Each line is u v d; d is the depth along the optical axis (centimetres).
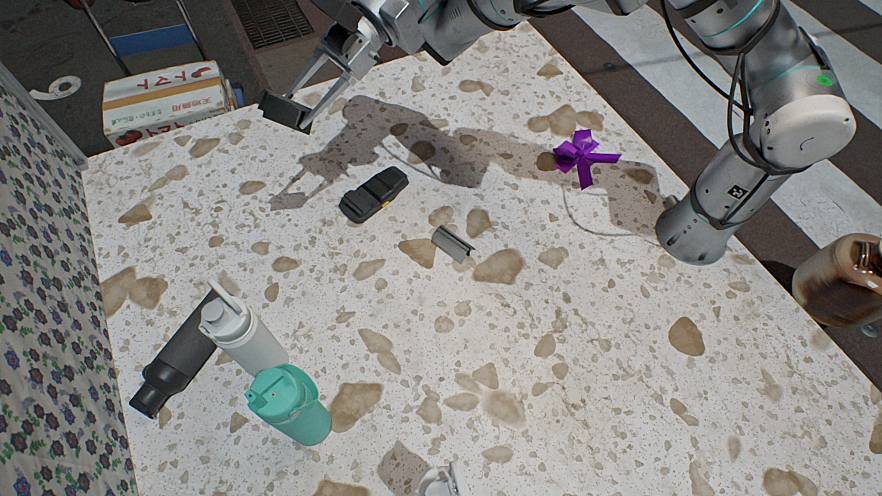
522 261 101.7
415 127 120.7
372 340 92.2
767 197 84.7
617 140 120.0
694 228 96.2
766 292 99.2
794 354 92.4
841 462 82.5
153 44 181.5
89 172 111.6
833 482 80.8
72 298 83.9
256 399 58.8
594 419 85.6
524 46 137.9
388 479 80.0
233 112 122.2
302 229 104.7
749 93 78.7
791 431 85.1
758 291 99.3
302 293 96.9
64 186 99.5
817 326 95.5
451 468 54.3
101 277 97.8
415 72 131.2
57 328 75.4
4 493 51.6
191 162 113.6
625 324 95.0
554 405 86.7
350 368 89.4
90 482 67.1
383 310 95.4
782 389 88.9
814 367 91.2
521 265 101.3
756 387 89.0
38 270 77.0
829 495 79.8
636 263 102.1
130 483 76.9
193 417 84.3
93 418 74.6
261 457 81.3
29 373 64.3
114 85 177.0
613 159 116.7
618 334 93.9
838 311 160.8
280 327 93.2
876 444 84.1
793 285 173.5
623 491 79.7
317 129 119.7
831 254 157.5
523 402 86.9
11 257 71.2
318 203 108.3
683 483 80.5
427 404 86.4
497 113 123.9
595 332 94.0
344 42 71.8
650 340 93.4
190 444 82.0
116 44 176.9
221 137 117.8
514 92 128.0
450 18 80.3
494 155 116.6
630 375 89.8
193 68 182.4
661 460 82.3
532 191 111.2
